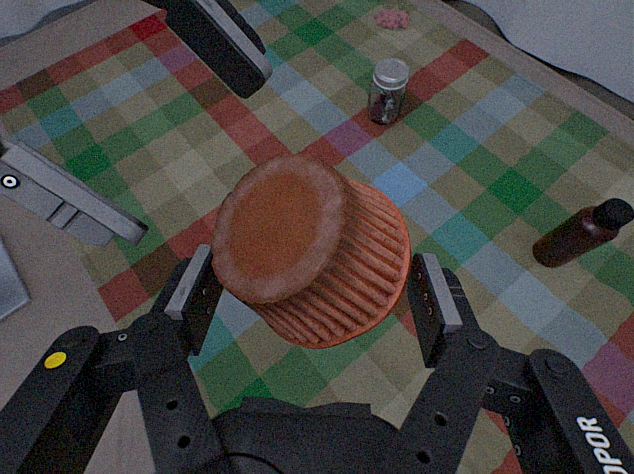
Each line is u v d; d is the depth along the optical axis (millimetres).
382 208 133
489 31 652
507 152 543
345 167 544
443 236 491
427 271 121
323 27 675
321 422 78
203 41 122
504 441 388
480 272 468
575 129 554
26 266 501
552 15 563
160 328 99
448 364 90
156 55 663
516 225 493
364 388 418
